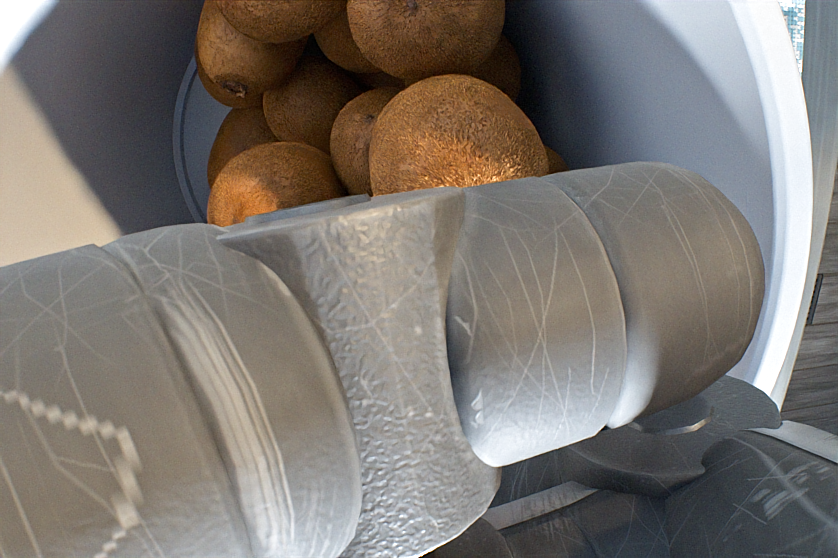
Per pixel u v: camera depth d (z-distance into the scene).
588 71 0.163
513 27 0.210
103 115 0.239
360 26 0.149
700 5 0.087
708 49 0.093
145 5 0.211
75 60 0.196
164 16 0.233
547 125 0.238
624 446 0.051
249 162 0.183
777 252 0.097
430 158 0.129
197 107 0.313
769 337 0.104
